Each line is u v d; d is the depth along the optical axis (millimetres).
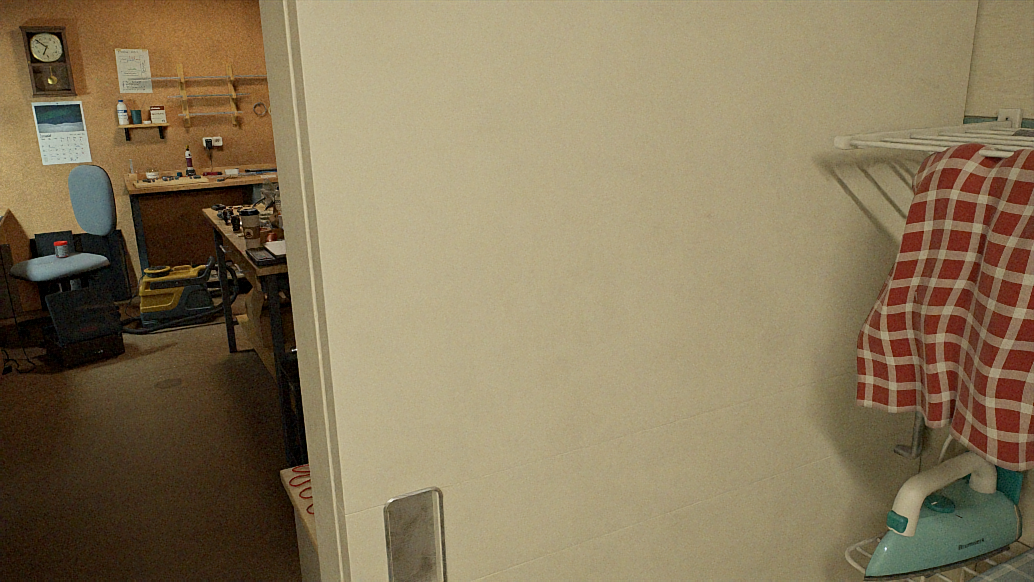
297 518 1634
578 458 1011
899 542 1116
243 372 4287
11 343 4865
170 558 2644
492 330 906
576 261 939
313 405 937
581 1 863
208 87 5788
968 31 1181
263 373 4265
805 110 1060
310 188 784
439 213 841
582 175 915
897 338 955
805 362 1178
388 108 789
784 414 1183
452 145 830
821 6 1031
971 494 1192
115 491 3083
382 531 898
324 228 786
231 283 6109
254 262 3110
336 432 846
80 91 5414
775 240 1089
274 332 3127
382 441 871
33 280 4710
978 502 1170
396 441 880
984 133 1083
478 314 892
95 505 2985
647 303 1006
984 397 842
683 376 1066
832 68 1066
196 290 5080
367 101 777
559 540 1028
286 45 783
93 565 2617
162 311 5030
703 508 1145
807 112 1062
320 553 1046
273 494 3030
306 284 869
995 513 1164
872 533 1365
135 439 3523
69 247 5565
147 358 4541
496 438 943
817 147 1087
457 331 884
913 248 918
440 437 906
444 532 937
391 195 811
